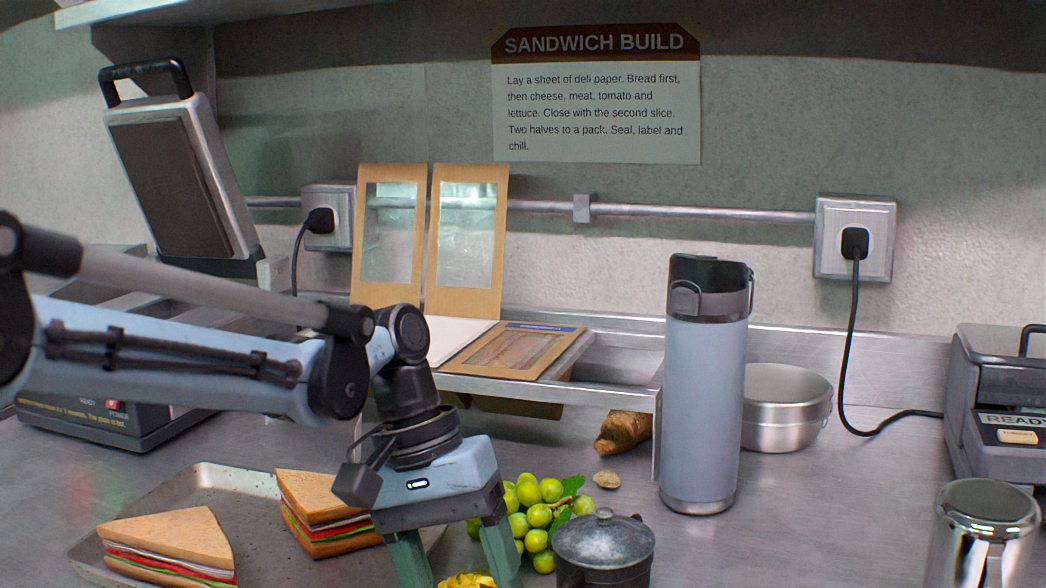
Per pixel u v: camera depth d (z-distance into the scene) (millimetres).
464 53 1184
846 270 1002
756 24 1035
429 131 1235
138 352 393
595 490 877
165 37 1230
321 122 1295
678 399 786
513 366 978
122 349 384
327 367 502
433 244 1178
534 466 937
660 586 699
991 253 999
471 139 1215
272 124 1328
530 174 1198
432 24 1189
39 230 306
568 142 1161
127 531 689
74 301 1261
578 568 594
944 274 1029
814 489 854
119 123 1088
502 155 1199
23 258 295
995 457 719
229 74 1334
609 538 605
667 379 798
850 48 1001
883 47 985
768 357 1100
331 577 718
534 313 1202
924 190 1013
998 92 944
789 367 1017
